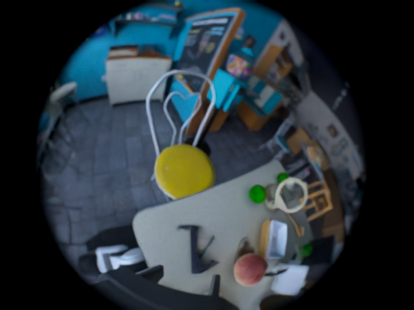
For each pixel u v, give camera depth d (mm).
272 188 339
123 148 1006
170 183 549
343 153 2930
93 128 950
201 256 177
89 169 726
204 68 800
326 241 185
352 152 2282
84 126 897
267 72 1983
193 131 1471
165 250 167
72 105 889
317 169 989
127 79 1020
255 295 128
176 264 156
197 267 158
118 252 333
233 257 196
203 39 664
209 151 1395
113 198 724
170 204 227
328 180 3129
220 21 424
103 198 678
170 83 1593
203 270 154
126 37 658
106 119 1100
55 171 474
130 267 167
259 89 1975
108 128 1047
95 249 334
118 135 1059
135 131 1180
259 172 395
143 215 192
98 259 253
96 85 1000
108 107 1221
